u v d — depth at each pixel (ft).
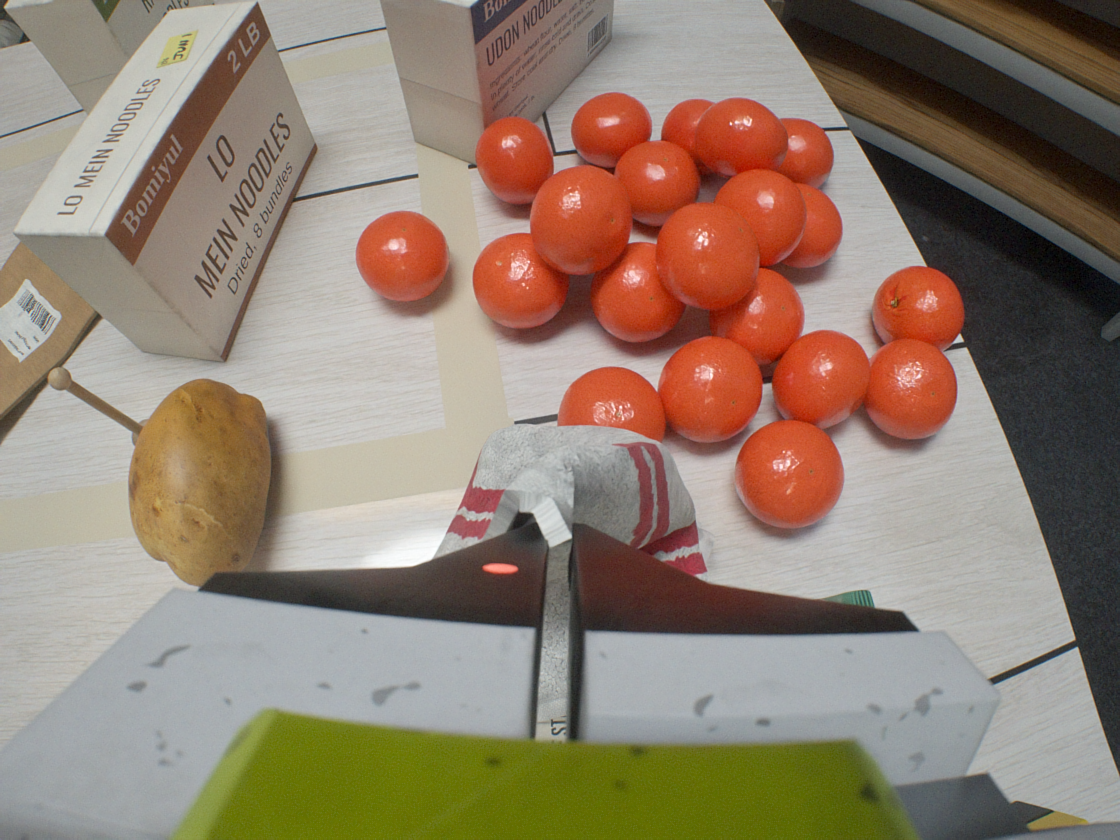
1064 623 1.032
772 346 1.135
